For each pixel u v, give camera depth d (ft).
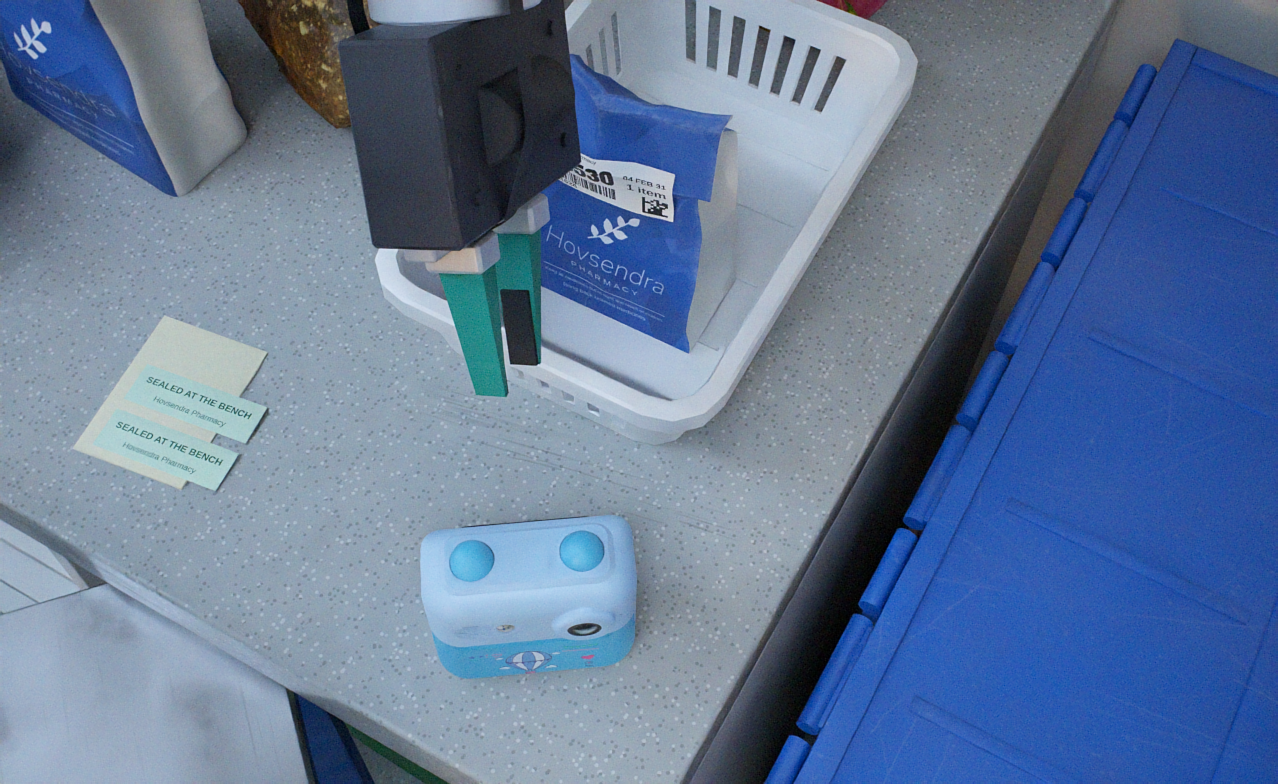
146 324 2.428
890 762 2.107
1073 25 2.837
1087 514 2.325
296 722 2.239
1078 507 2.331
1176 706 2.160
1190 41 3.094
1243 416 2.427
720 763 2.492
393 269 2.196
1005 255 3.338
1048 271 2.574
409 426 2.334
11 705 2.241
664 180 2.073
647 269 2.279
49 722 2.228
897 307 2.476
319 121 2.670
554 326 2.434
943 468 2.359
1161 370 2.470
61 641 2.297
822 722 2.137
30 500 2.253
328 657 2.128
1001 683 2.173
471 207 1.614
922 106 2.718
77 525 2.232
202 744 2.215
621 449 2.319
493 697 2.101
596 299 2.416
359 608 2.169
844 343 2.435
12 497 2.255
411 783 5.043
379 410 2.349
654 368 2.394
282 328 2.429
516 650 2.005
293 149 2.634
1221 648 2.209
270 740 2.220
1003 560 2.280
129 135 2.478
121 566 2.198
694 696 2.107
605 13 2.554
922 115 2.706
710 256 2.373
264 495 2.265
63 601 2.332
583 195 2.219
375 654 2.131
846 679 2.172
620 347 2.415
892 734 2.129
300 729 2.253
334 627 2.152
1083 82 3.118
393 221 1.613
